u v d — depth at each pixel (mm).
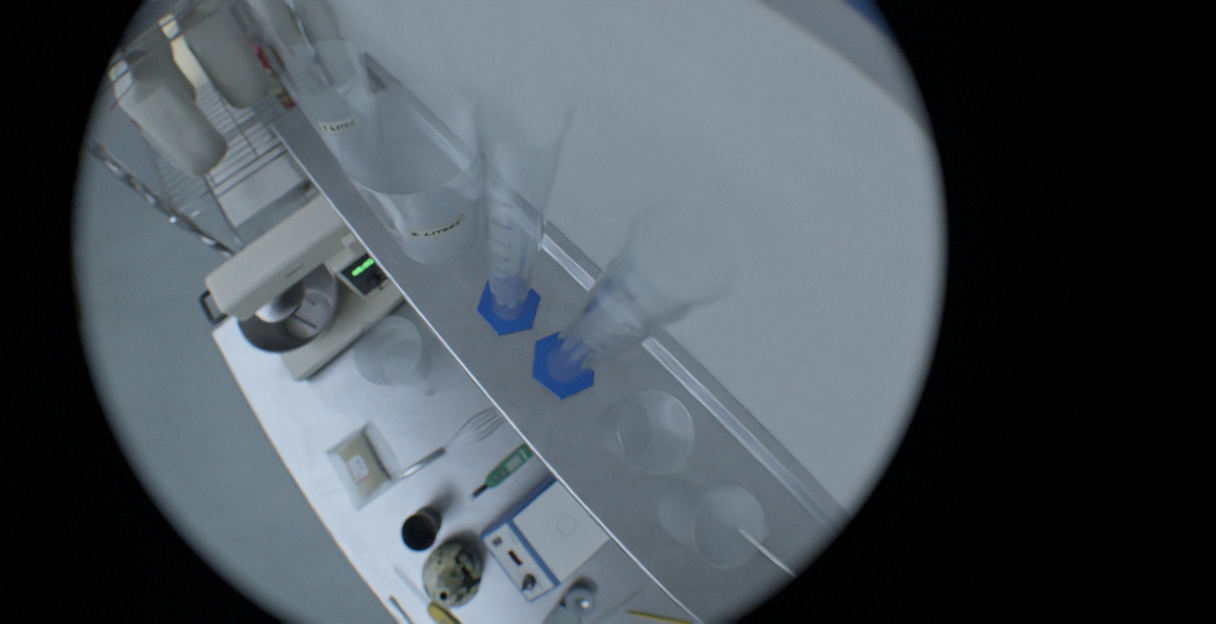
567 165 419
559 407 465
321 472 871
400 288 527
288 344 907
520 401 467
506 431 926
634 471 434
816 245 240
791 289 279
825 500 387
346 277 851
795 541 392
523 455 884
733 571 382
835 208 214
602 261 495
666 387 477
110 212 2167
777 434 415
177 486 1533
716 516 411
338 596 1397
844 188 202
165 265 2022
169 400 1708
